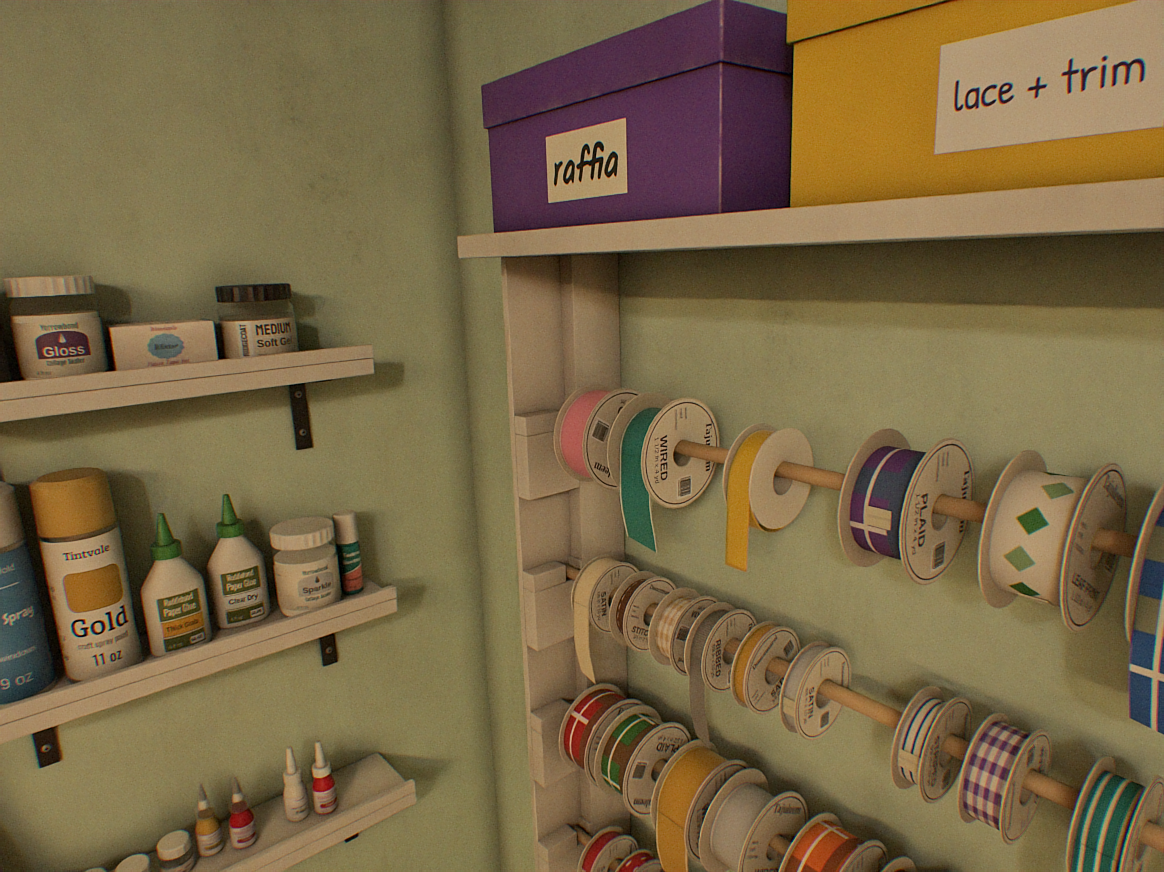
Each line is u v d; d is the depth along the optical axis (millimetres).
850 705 549
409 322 971
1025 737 463
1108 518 418
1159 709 374
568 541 810
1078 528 388
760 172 480
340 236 898
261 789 941
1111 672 486
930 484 464
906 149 372
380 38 892
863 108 385
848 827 668
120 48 734
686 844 656
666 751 743
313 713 969
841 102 394
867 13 372
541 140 585
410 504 1012
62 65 707
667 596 670
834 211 396
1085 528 395
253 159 825
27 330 661
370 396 953
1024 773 457
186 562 781
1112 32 301
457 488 1054
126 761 836
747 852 613
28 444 736
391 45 901
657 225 493
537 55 812
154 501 815
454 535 1063
